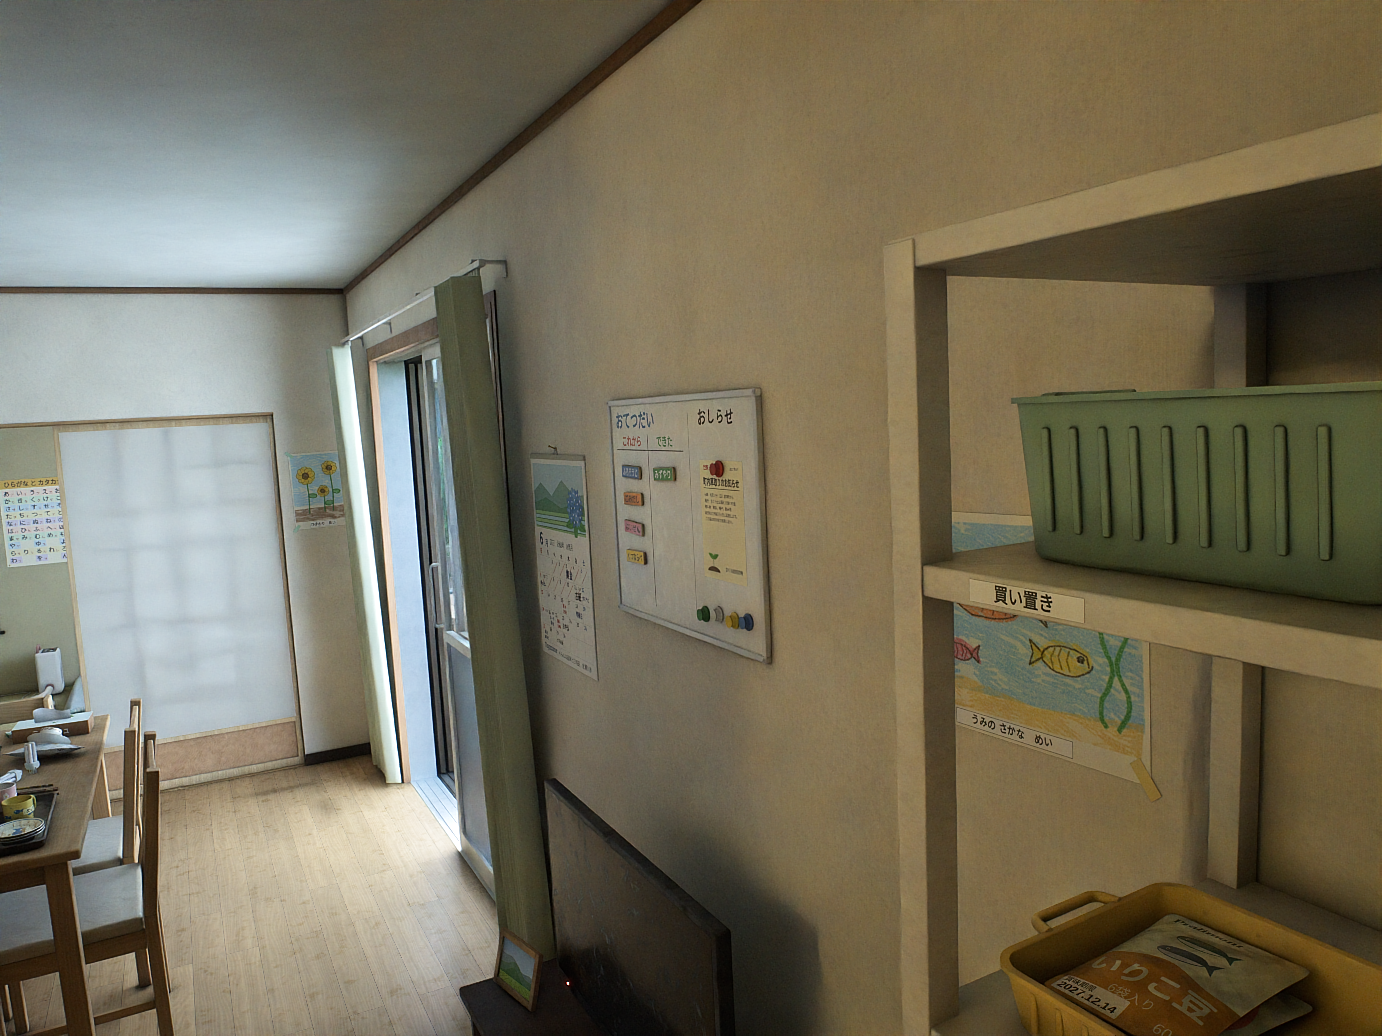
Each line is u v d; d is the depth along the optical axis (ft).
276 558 17.088
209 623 16.648
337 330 17.214
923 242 2.231
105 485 15.761
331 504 17.376
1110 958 2.441
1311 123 2.761
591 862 6.394
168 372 16.003
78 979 8.493
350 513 16.123
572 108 7.499
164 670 16.365
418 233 12.134
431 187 10.223
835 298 4.822
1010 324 3.845
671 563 6.646
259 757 17.220
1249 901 2.982
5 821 8.750
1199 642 1.708
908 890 2.486
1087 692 3.671
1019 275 2.483
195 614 16.534
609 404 7.285
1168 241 2.017
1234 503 1.837
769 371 5.408
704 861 6.689
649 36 6.191
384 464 15.895
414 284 12.570
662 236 6.380
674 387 6.428
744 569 5.790
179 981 10.611
